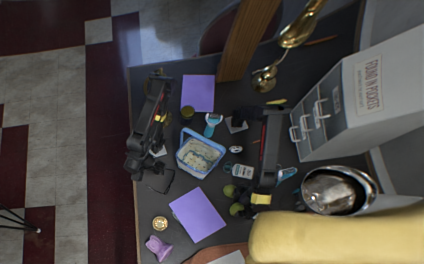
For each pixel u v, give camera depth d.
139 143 0.888
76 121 2.445
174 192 1.211
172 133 1.283
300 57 1.282
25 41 2.760
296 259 0.383
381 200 1.076
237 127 1.232
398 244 0.278
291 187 1.145
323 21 1.302
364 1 1.290
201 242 1.142
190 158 1.240
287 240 0.373
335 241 0.314
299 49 1.292
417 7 1.162
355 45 1.254
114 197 2.218
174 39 2.514
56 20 2.765
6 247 2.244
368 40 1.251
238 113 1.118
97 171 2.297
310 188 1.088
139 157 0.948
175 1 2.604
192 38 2.488
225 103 1.282
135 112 1.338
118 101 2.434
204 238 1.144
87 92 2.506
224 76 1.270
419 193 1.048
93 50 2.617
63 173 2.337
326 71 1.247
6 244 2.251
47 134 2.455
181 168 1.207
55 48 2.689
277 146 0.839
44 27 2.767
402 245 0.277
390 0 1.241
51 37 2.728
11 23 2.825
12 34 2.798
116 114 2.405
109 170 2.283
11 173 2.409
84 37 2.671
